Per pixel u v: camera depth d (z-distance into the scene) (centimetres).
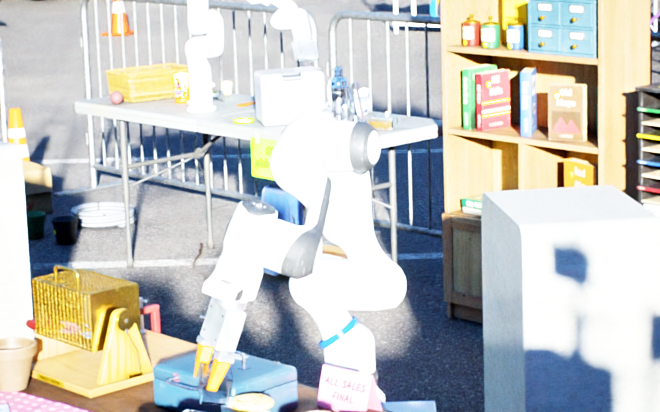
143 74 792.6
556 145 645.7
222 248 833.3
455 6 679.7
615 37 626.6
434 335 677.6
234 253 331.6
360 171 372.1
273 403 341.9
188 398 359.1
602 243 460.4
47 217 916.2
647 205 618.4
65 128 1201.0
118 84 799.3
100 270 798.7
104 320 379.0
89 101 803.8
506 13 676.3
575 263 460.5
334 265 385.1
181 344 405.6
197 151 789.1
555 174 673.2
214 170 1030.1
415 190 952.8
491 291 501.2
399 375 629.2
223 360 333.1
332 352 386.7
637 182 645.6
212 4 878.5
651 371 468.8
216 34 764.5
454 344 664.9
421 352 656.1
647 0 636.4
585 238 459.6
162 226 885.3
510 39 660.2
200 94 761.1
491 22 666.7
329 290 383.3
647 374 468.8
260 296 743.8
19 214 613.6
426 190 951.8
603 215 468.5
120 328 377.5
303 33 754.0
